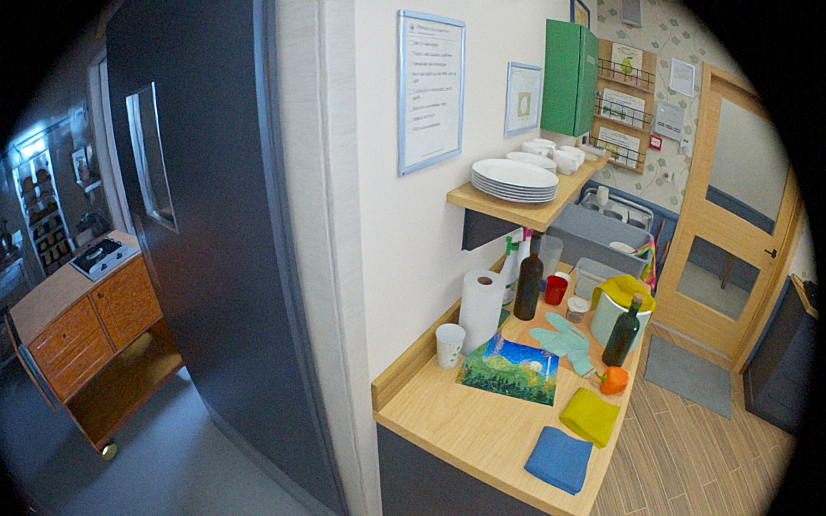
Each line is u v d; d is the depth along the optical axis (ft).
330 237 2.021
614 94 6.198
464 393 3.322
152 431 6.114
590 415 2.985
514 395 3.282
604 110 6.459
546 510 2.489
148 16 1.733
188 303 3.636
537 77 3.542
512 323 4.064
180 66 1.787
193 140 2.078
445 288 3.487
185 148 2.191
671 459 5.457
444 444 2.911
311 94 1.564
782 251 5.152
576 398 3.091
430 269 3.106
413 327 3.244
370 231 2.284
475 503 3.089
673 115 5.506
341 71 1.530
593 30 5.315
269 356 2.860
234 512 5.066
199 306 3.424
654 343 7.993
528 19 2.902
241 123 1.707
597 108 6.681
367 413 3.049
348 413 2.893
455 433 2.991
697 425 5.949
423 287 3.122
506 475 2.659
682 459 5.399
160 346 7.146
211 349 3.855
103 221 7.288
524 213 2.588
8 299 7.194
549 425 3.004
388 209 2.344
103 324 4.848
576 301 4.034
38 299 4.285
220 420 5.659
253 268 2.331
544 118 4.056
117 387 6.148
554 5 3.329
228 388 4.201
